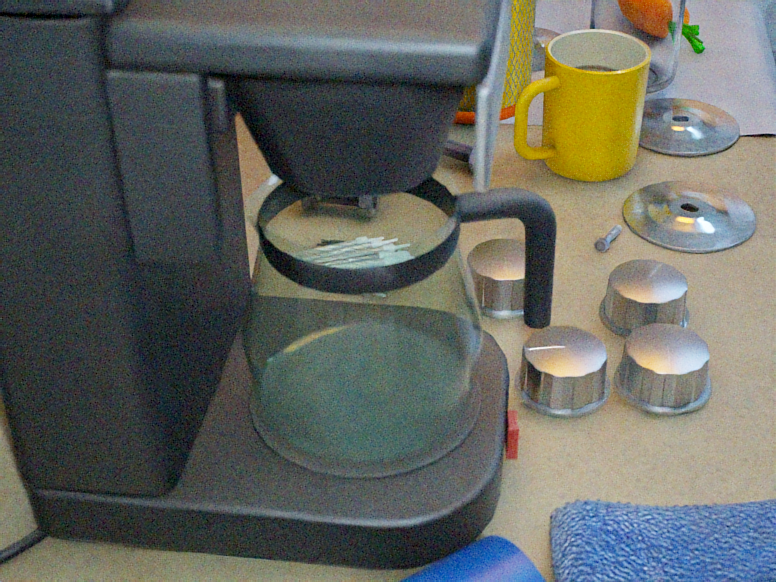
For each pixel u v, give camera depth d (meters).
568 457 0.721
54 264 0.558
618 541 0.643
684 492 0.696
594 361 0.745
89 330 0.578
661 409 0.748
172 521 0.646
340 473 0.652
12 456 0.729
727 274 0.868
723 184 0.967
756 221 0.923
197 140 0.510
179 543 0.656
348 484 0.649
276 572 0.653
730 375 0.779
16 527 0.683
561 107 0.945
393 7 0.493
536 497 0.695
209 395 0.694
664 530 0.653
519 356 0.798
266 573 0.653
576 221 0.927
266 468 0.660
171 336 0.615
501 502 0.692
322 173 0.569
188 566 0.658
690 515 0.665
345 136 0.549
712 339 0.809
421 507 0.635
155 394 0.603
